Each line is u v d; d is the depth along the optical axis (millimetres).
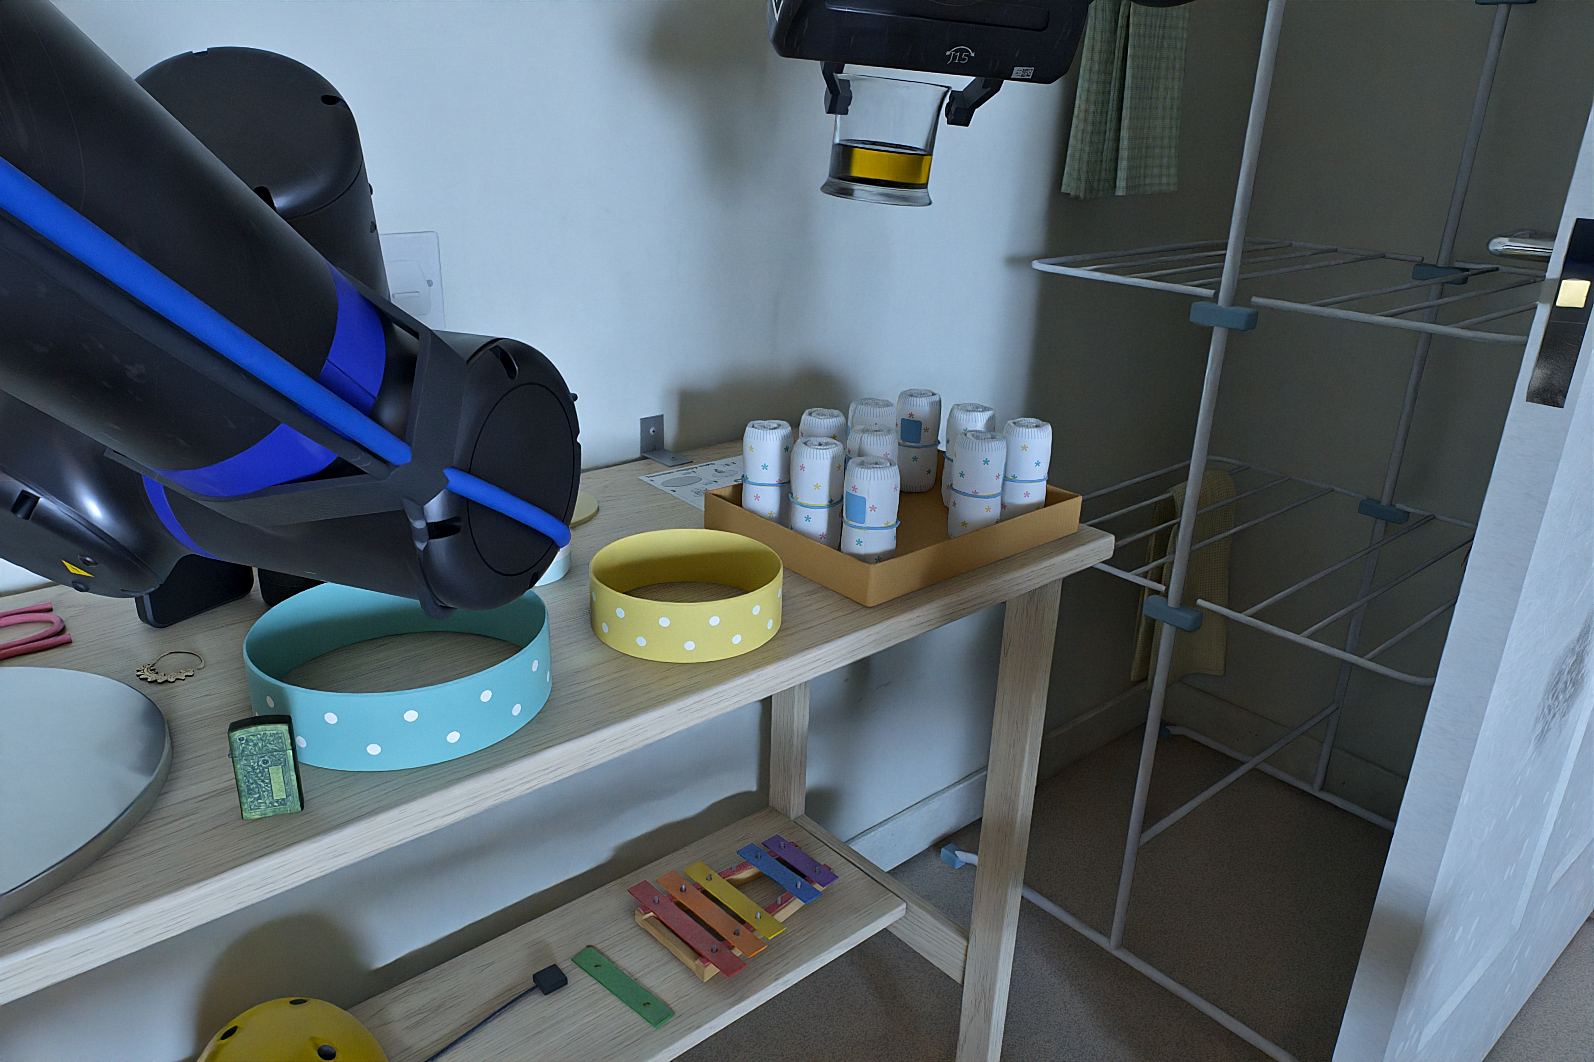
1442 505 1723
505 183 1011
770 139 1190
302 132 477
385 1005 1113
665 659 764
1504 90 1546
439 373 355
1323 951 1594
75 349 278
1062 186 1505
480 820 1204
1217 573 1812
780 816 1422
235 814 594
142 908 527
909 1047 1412
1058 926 1627
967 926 1621
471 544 381
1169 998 1502
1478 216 1602
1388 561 1803
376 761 631
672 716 716
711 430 1255
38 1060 968
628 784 1332
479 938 1251
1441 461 1710
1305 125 1754
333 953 1132
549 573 875
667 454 1195
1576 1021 1484
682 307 1179
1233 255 1197
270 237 317
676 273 1162
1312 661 1937
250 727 573
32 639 760
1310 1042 1438
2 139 239
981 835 1160
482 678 643
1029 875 1732
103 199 262
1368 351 1756
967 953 1217
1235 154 1803
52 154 249
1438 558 1497
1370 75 1669
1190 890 1710
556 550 436
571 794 1278
